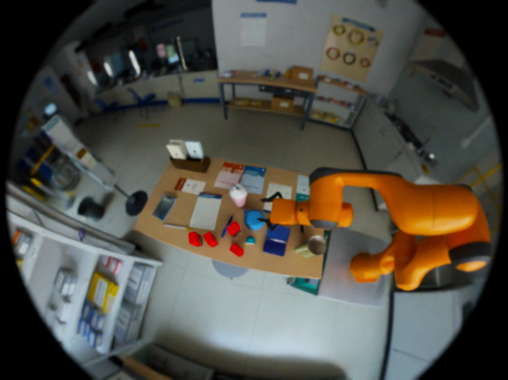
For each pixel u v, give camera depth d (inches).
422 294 25.22
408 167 42.12
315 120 101.48
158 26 137.76
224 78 76.19
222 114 106.66
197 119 103.40
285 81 74.32
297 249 24.13
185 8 111.66
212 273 49.01
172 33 152.72
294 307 42.59
